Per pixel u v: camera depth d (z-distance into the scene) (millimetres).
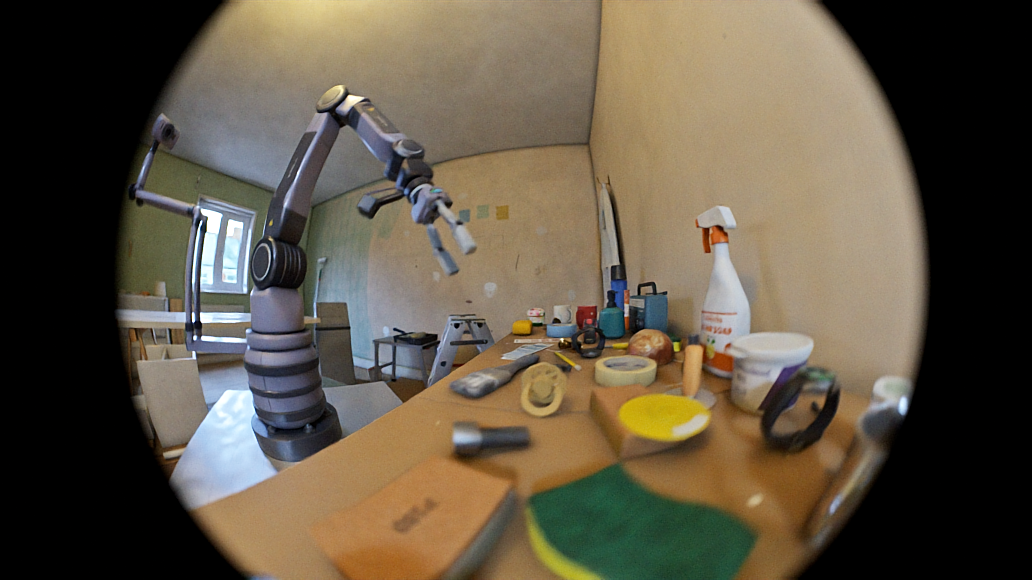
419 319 2263
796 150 136
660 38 361
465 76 1216
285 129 1094
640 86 634
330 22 424
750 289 306
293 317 270
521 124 1825
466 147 2141
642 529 53
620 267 956
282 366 218
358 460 119
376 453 136
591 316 865
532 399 266
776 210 217
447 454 155
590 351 469
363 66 884
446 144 2047
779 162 182
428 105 1459
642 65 549
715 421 150
